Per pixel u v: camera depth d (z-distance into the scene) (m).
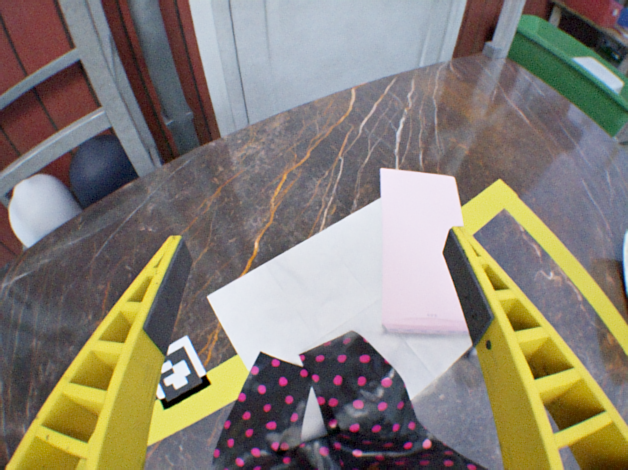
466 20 1.296
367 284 0.346
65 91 0.632
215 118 1.037
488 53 0.683
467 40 1.426
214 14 0.734
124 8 0.577
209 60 0.850
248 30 0.849
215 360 0.298
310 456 0.223
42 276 0.336
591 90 1.033
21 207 0.565
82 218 0.390
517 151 0.479
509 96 0.581
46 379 0.262
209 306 0.329
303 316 0.326
